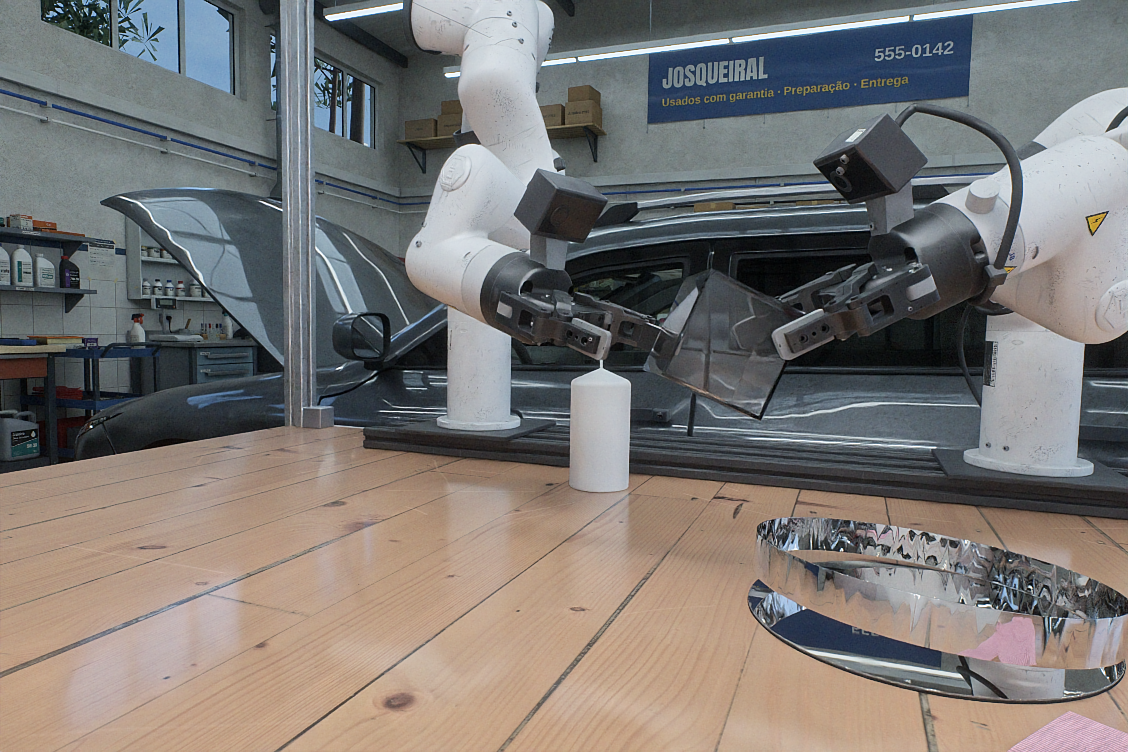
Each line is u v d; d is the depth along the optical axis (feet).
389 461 3.225
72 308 16.608
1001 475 2.537
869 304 1.653
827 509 2.496
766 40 23.468
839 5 22.676
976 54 21.425
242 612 1.533
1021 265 1.692
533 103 2.545
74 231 16.806
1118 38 20.175
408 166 28.620
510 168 2.673
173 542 2.005
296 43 4.055
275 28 21.566
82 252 17.003
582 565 1.871
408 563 1.863
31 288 15.295
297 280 4.153
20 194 15.677
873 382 5.323
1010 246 1.608
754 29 21.343
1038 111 20.955
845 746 1.077
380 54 27.376
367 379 6.905
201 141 19.991
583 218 2.047
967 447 4.931
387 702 1.180
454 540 2.067
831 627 1.487
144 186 18.429
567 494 2.653
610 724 1.126
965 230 1.638
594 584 1.735
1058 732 1.111
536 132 2.591
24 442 14.218
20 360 13.933
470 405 3.430
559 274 2.083
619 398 2.685
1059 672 1.307
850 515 2.421
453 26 2.636
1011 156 1.574
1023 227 1.639
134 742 1.057
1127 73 20.149
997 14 21.173
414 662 1.321
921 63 21.884
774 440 5.383
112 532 2.089
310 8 4.127
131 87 17.985
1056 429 2.562
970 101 21.554
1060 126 2.294
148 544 1.984
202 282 7.818
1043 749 1.065
